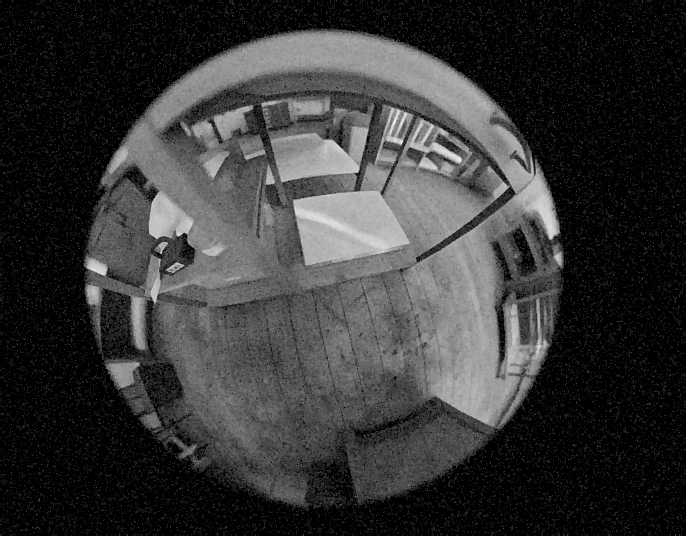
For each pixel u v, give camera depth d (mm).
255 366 503
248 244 133
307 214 531
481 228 914
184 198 52
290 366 515
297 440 337
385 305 621
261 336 560
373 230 508
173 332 503
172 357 433
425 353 522
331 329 582
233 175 245
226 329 558
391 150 1145
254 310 602
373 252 510
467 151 639
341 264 524
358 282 663
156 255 131
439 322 579
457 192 1128
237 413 376
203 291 623
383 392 460
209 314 578
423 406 390
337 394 466
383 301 629
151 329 451
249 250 143
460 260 729
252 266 197
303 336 568
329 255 464
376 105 263
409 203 900
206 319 567
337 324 590
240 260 192
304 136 695
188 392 357
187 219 188
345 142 974
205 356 488
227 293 472
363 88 78
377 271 516
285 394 459
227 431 292
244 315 591
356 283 661
